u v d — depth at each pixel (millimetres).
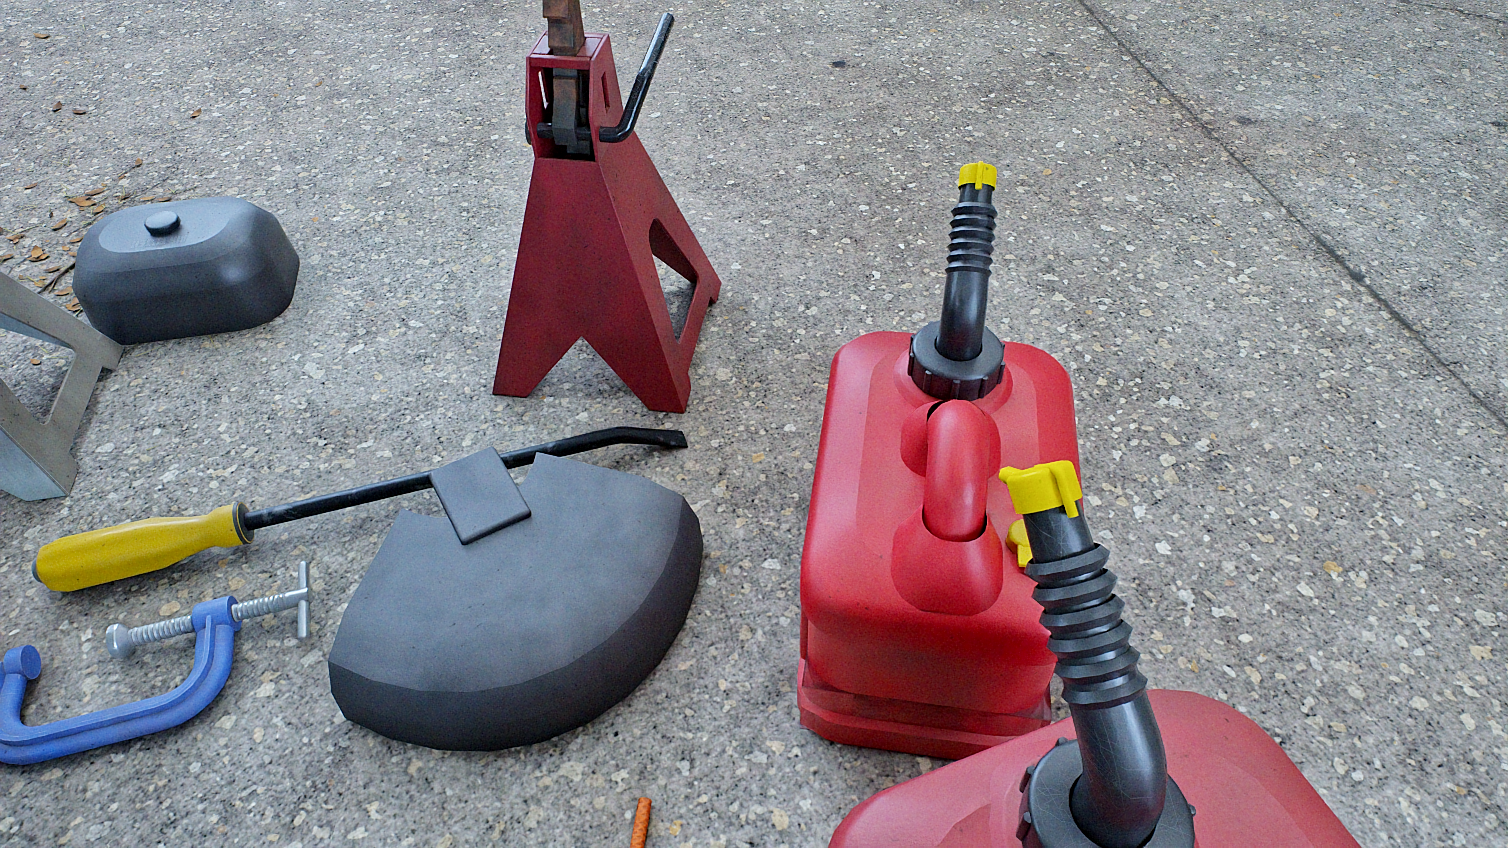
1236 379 808
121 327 853
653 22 1288
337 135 1105
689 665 636
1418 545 691
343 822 571
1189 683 621
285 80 1196
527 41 1257
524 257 741
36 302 783
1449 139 1050
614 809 573
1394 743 592
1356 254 918
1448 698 611
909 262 925
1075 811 325
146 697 629
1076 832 321
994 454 537
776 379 819
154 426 796
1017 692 532
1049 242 942
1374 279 892
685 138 1087
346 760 597
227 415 803
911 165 1040
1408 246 925
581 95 686
